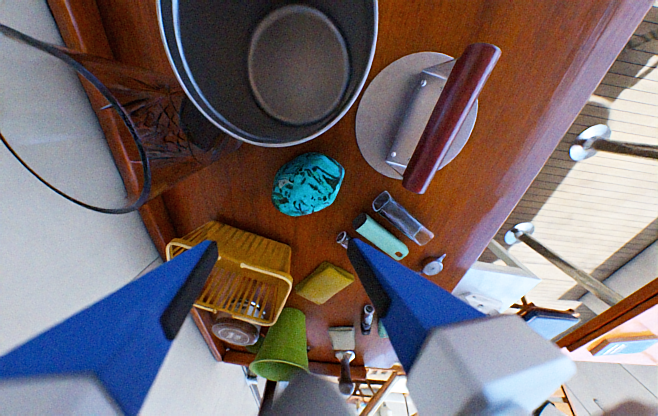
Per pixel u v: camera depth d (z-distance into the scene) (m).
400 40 0.165
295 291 0.356
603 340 0.701
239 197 0.263
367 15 0.091
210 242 0.064
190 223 0.294
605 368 1.708
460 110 0.129
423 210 0.255
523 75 0.170
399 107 0.191
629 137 0.937
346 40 0.163
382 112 0.195
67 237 0.174
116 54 0.181
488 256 1.447
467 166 0.220
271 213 0.273
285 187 0.181
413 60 0.170
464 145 0.208
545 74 0.168
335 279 0.315
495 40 0.159
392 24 0.159
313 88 0.189
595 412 1.722
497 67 0.169
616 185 1.080
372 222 0.247
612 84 0.826
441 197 0.244
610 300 0.811
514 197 0.236
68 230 0.174
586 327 0.687
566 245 1.346
